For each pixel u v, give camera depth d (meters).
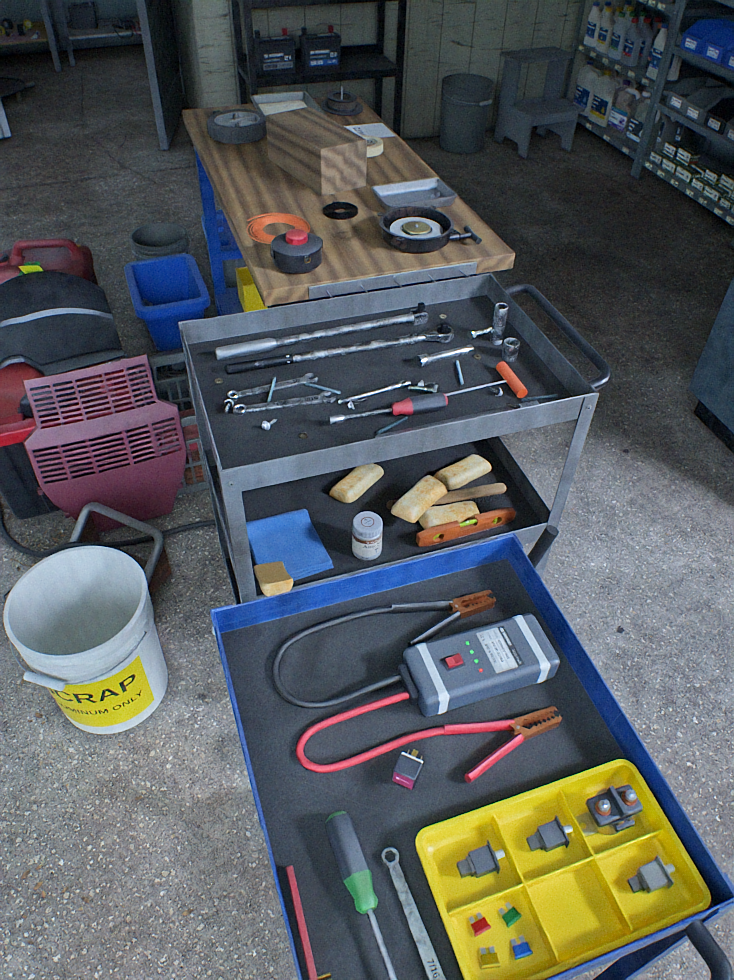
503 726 0.889
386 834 0.809
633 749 0.857
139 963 1.388
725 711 1.795
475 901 0.741
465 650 0.931
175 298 3.016
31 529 2.170
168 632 1.928
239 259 2.922
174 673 1.842
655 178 4.148
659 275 3.340
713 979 0.677
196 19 3.685
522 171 4.161
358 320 1.538
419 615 1.020
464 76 4.269
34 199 3.785
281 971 1.386
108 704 1.621
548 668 0.922
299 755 0.864
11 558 2.091
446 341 1.481
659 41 3.758
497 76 4.398
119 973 1.375
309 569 1.489
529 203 3.855
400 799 0.838
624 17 4.179
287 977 1.379
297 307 1.490
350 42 4.001
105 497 2.083
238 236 1.714
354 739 0.888
